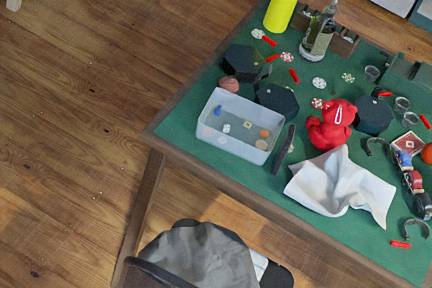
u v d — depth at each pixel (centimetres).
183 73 339.4
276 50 245.7
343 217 209.9
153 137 212.6
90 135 306.5
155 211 291.1
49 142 299.9
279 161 208.9
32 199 282.3
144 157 305.8
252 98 230.1
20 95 311.1
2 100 307.5
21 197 281.7
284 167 216.2
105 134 308.6
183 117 219.3
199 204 297.7
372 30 388.0
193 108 222.3
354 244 205.1
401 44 386.3
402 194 219.9
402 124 237.3
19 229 273.4
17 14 339.0
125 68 333.4
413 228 213.0
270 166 215.3
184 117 219.4
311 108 233.1
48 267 266.8
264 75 235.2
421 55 384.4
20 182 285.6
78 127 307.7
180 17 361.7
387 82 243.6
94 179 293.9
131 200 291.7
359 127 230.2
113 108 317.9
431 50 388.7
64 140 302.1
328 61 248.1
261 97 224.8
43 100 312.2
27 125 302.6
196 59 346.7
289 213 206.9
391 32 390.4
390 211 215.0
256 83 229.7
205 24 362.6
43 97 313.2
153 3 363.5
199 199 299.1
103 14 351.2
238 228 294.8
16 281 260.9
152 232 285.1
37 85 316.4
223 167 211.3
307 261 292.6
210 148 214.4
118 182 295.5
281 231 298.5
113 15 352.3
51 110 309.9
